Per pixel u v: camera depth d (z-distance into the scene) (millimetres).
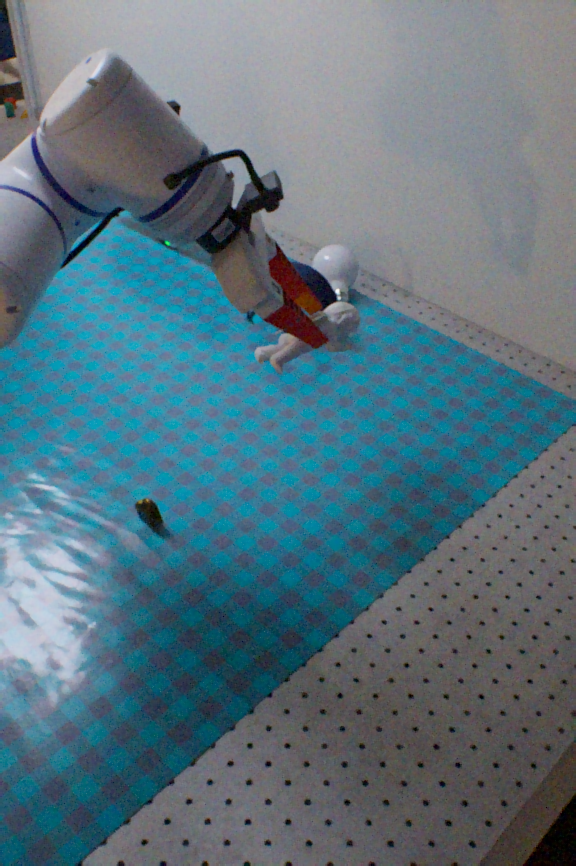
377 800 725
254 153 1507
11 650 834
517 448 1089
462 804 733
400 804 723
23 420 1112
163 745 760
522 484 1038
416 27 1145
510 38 1055
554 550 960
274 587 903
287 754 756
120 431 1099
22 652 833
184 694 800
